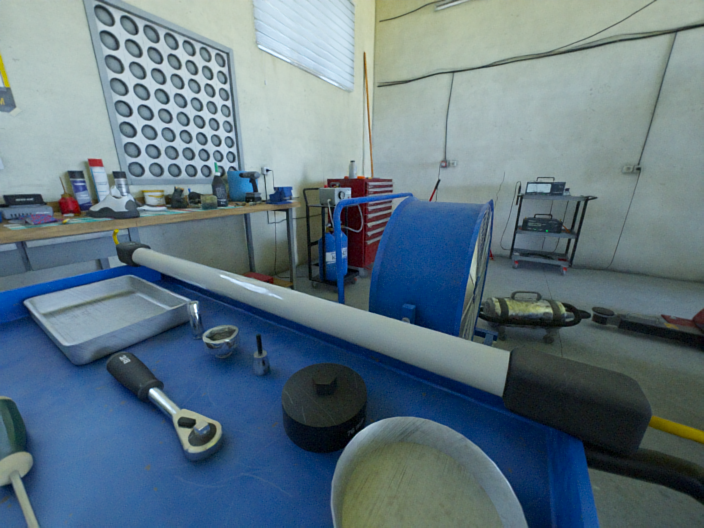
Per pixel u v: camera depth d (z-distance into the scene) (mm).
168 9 1824
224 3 2125
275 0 2471
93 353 346
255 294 355
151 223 1337
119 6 1608
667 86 2637
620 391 175
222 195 1757
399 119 4086
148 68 1809
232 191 2219
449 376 232
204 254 2317
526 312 1753
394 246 1050
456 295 906
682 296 2497
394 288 1021
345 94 3622
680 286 2732
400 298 1010
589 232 3226
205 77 2141
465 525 175
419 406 282
